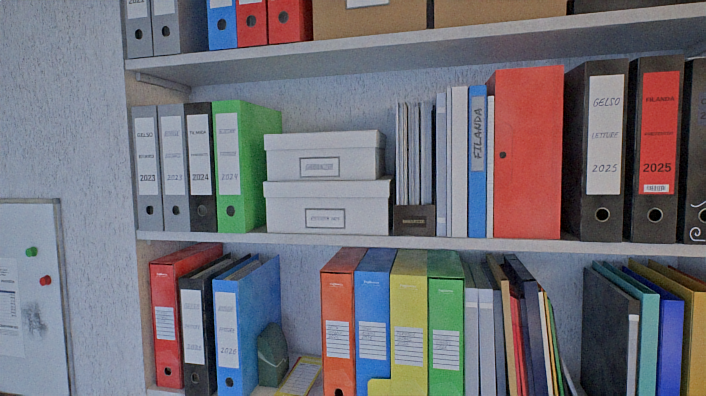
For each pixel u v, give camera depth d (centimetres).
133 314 108.1
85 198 108.6
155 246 113.7
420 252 111.0
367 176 91.8
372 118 115.7
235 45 93.7
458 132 84.7
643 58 74.1
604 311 91.6
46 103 109.0
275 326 116.0
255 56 93.5
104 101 104.4
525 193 83.1
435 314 89.7
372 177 91.6
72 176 109.0
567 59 102.2
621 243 78.4
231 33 93.7
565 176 88.1
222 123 96.2
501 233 85.0
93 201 108.1
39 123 110.2
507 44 87.7
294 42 95.9
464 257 112.8
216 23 94.3
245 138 97.6
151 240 109.8
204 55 96.7
